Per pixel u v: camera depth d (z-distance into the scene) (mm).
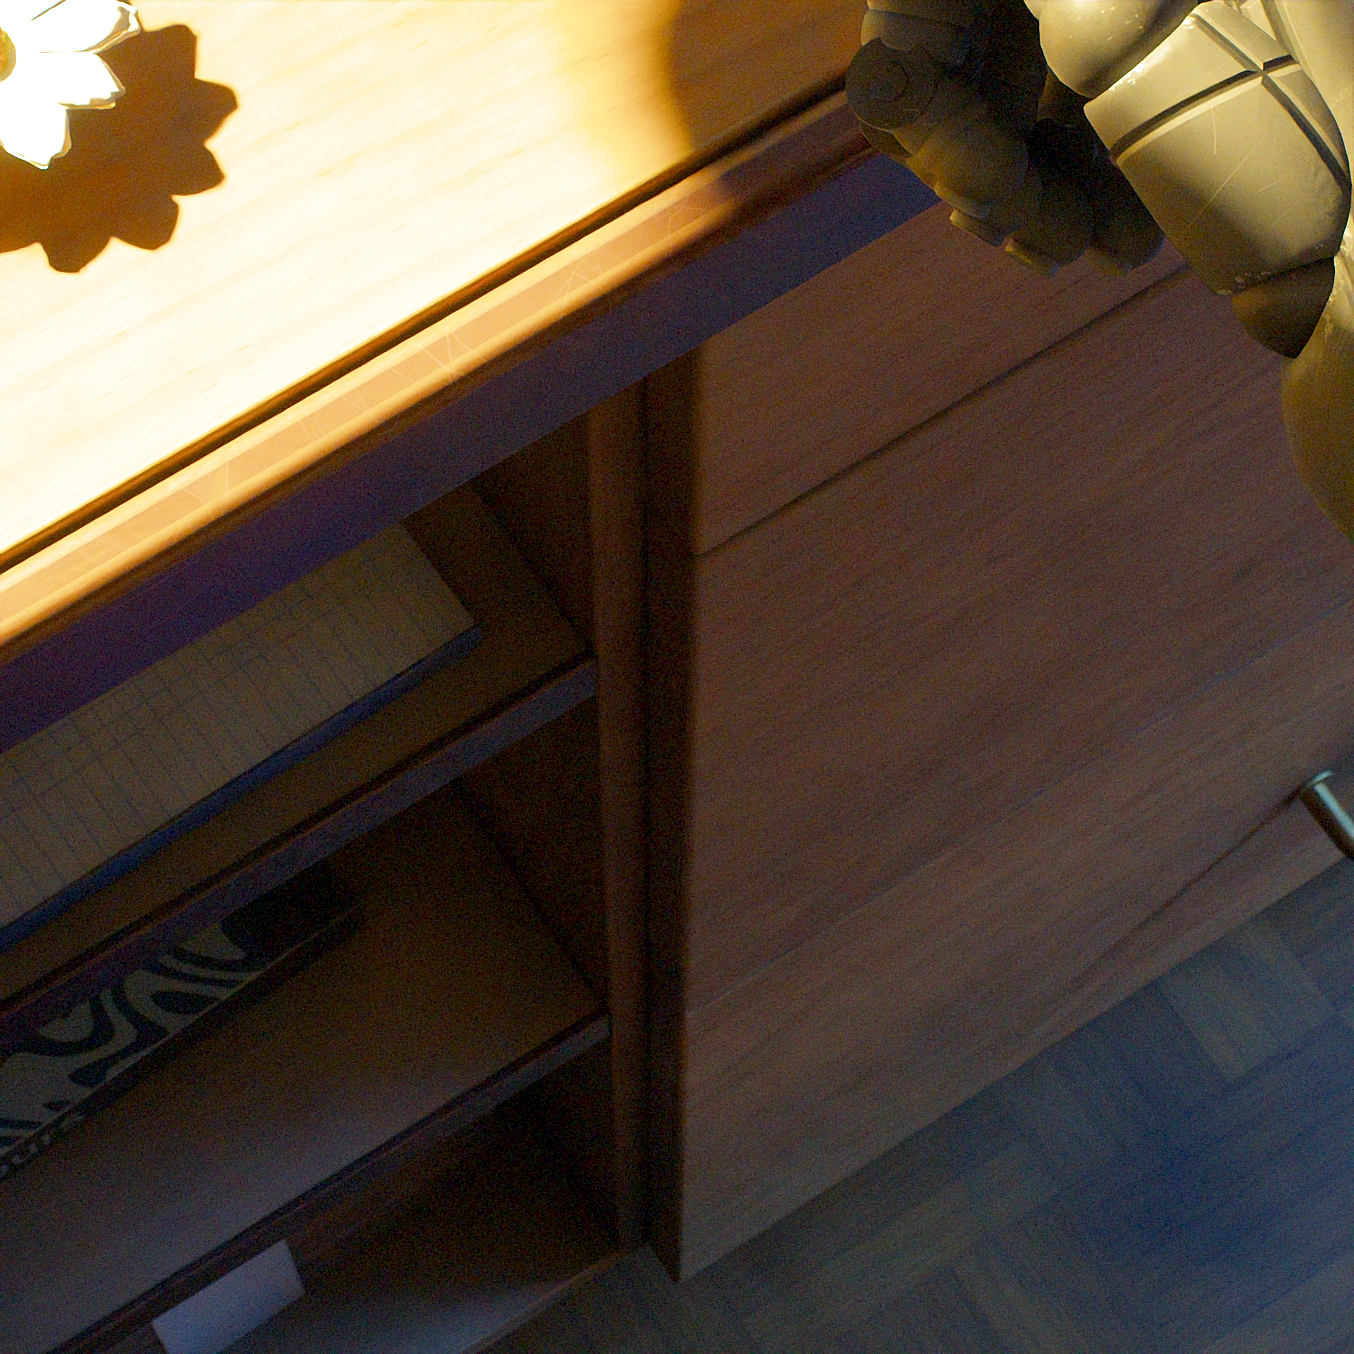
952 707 960
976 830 1077
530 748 977
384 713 839
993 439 810
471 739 839
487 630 845
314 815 830
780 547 789
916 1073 1306
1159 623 1007
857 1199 1475
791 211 574
